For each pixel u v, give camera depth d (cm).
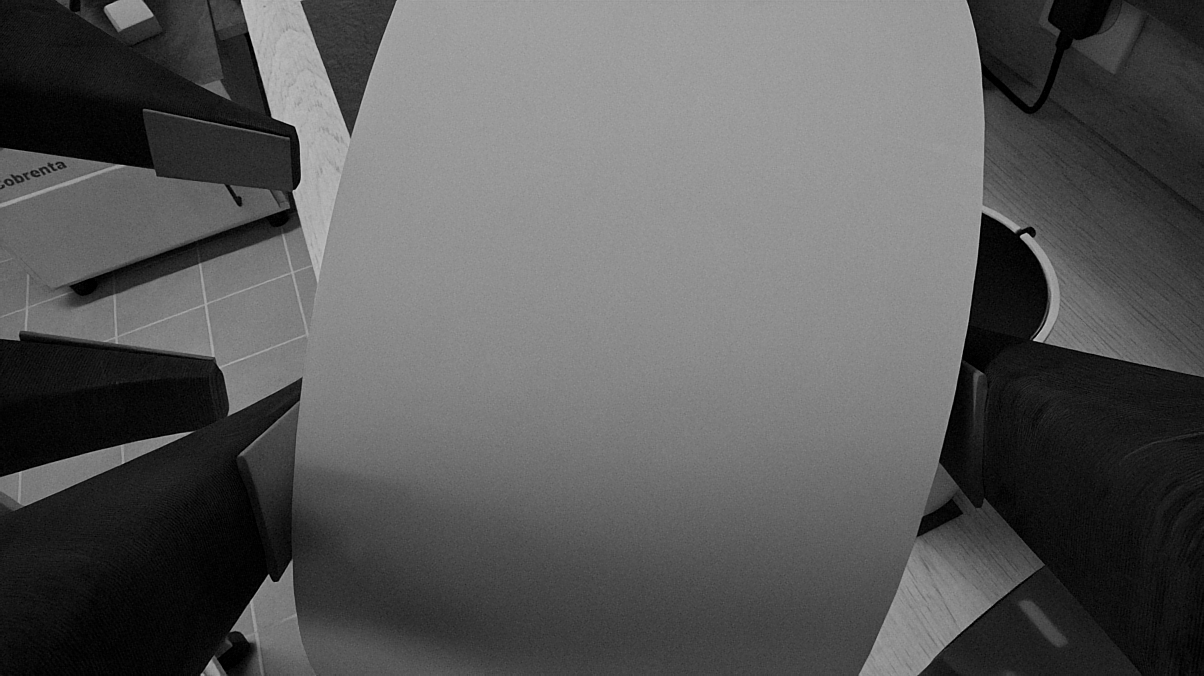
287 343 176.0
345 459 9.1
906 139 9.3
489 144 8.9
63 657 6.1
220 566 8.4
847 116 9.4
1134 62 59.3
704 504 9.1
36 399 11.3
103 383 11.7
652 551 9.3
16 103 15.3
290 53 82.6
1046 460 7.7
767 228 8.9
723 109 9.2
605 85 9.2
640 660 10.1
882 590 9.3
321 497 9.3
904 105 9.5
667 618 9.7
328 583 9.9
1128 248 57.6
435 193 8.8
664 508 9.1
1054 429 7.6
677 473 9.0
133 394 12.0
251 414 10.2
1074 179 62.2
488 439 9.0
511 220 8.8
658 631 9.8
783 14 10.0
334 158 71.4
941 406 8.9
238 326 180.3
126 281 192.2
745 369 8.8
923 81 9.7
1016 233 38.9
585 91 9.2
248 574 9.0
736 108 9.3
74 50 15.8
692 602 9.5
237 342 177.4
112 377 11.8
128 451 162.1
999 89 69.3
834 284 8.9
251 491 9.2
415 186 8.8
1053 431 7.6
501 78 9.1
